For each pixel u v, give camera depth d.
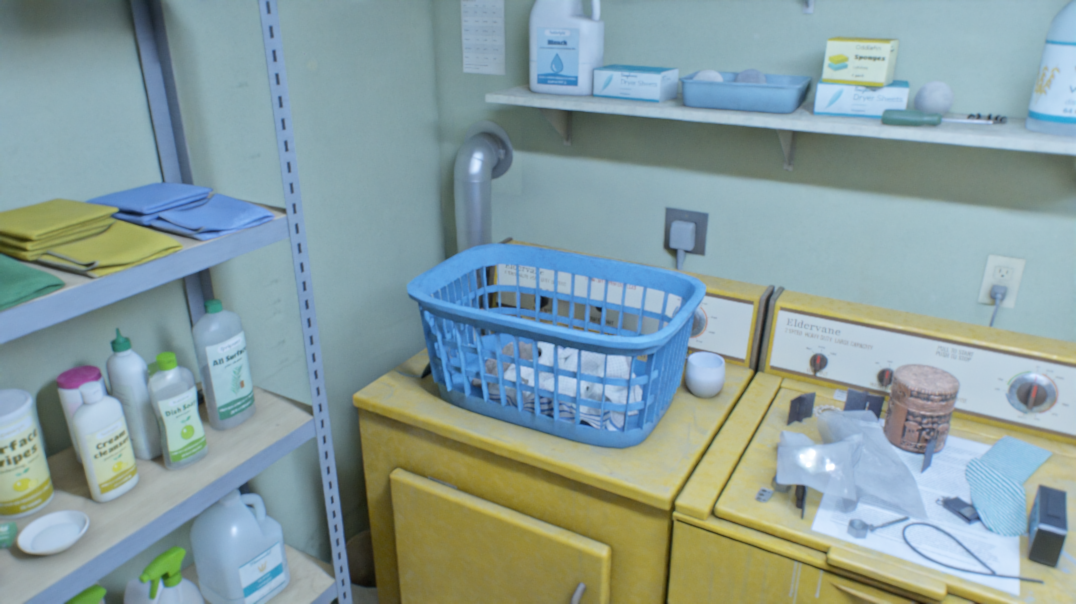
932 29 1.591
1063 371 1.493
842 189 1.787
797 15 1.708
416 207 2.279
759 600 1.327
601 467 1.439
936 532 1.267
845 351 1.685
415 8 2.107
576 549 1.474
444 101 2.254
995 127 1.469
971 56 1.574
